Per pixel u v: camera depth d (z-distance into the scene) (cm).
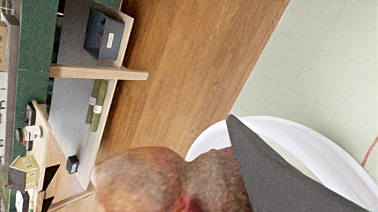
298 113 21.6
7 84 91.6
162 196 5.4
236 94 116.9
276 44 22.5
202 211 5.5
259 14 105.7
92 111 169.5
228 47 118.1
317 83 20.3
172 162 6.2
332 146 15.4
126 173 5.6
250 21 109.0
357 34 18.1
